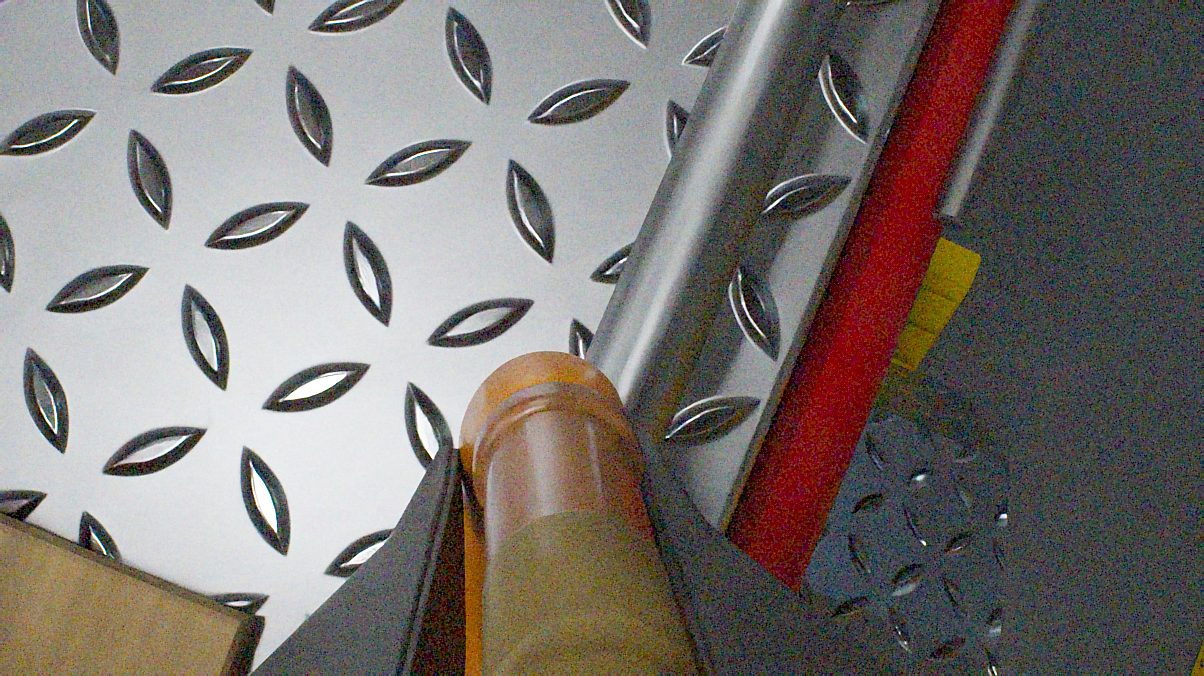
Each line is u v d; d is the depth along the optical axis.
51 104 0.320
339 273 0.318
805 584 0.715
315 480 0.312
